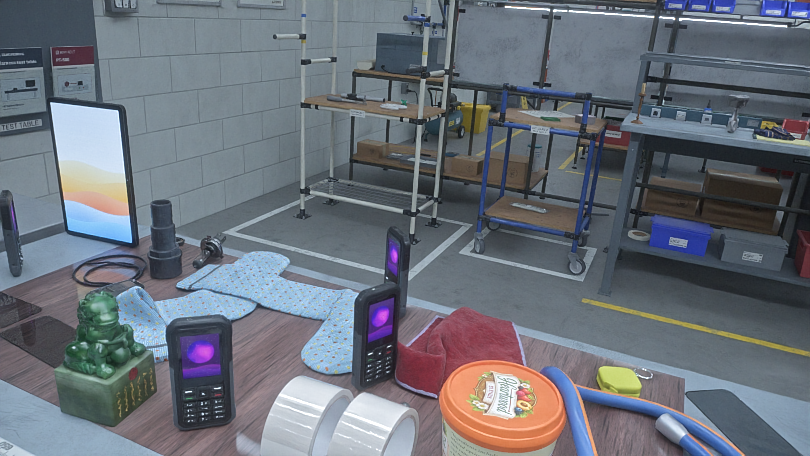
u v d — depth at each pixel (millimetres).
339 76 4984
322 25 4604
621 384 729
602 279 3108
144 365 655
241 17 3765
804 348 2715
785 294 3277
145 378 660
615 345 2635
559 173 5556
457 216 4177
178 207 3600
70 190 1070
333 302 904
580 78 3787
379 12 5387
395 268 871
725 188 3635
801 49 3253
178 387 602
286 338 813
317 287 947
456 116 6610
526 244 3747
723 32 3386
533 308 2923
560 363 799
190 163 3617
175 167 3512
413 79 4237
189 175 3630
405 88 6100
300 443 521
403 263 847
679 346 2662
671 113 3011
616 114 9524
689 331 2801
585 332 2729
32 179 2717
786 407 737
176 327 580
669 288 3253
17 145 2621
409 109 3590
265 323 848
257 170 4231
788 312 3063
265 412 664
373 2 5251
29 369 707
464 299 2966
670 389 757
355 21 5039
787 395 2347
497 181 4212
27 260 990
